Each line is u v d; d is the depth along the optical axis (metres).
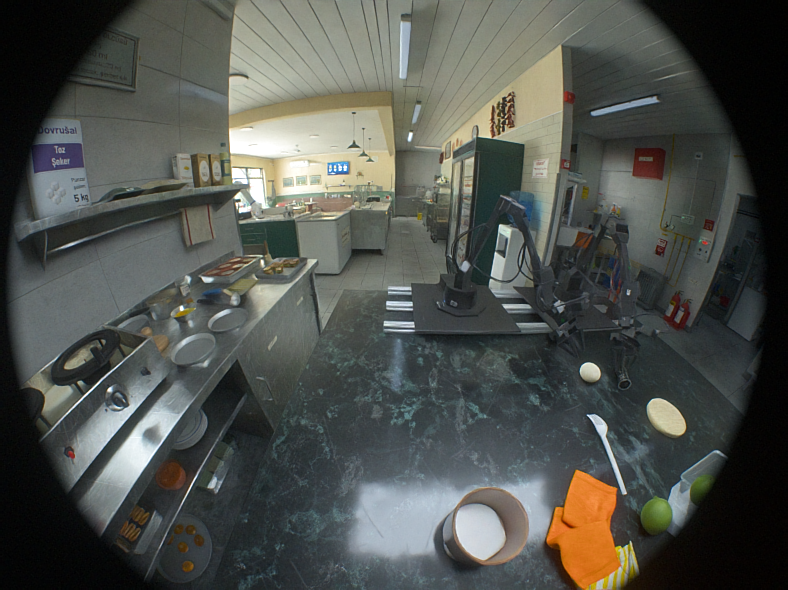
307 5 0.973
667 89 0.895
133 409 0.339
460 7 1.002
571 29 0.876
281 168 9.221
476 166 2.314
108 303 0.575
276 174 9.338
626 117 1.877
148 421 0.347
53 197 0.243
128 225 0.616
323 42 1.521
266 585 0.150
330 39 1.484
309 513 0.273
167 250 0.912
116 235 0.601
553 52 1.244
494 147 2.202
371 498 0.307
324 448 0.395
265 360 0.891
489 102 2.908
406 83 2.578
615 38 0.733
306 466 0.355
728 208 1.000
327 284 3.196
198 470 0.469
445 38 1.457
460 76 2.219
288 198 9.815
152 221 0.794
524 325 0.752
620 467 0.265
